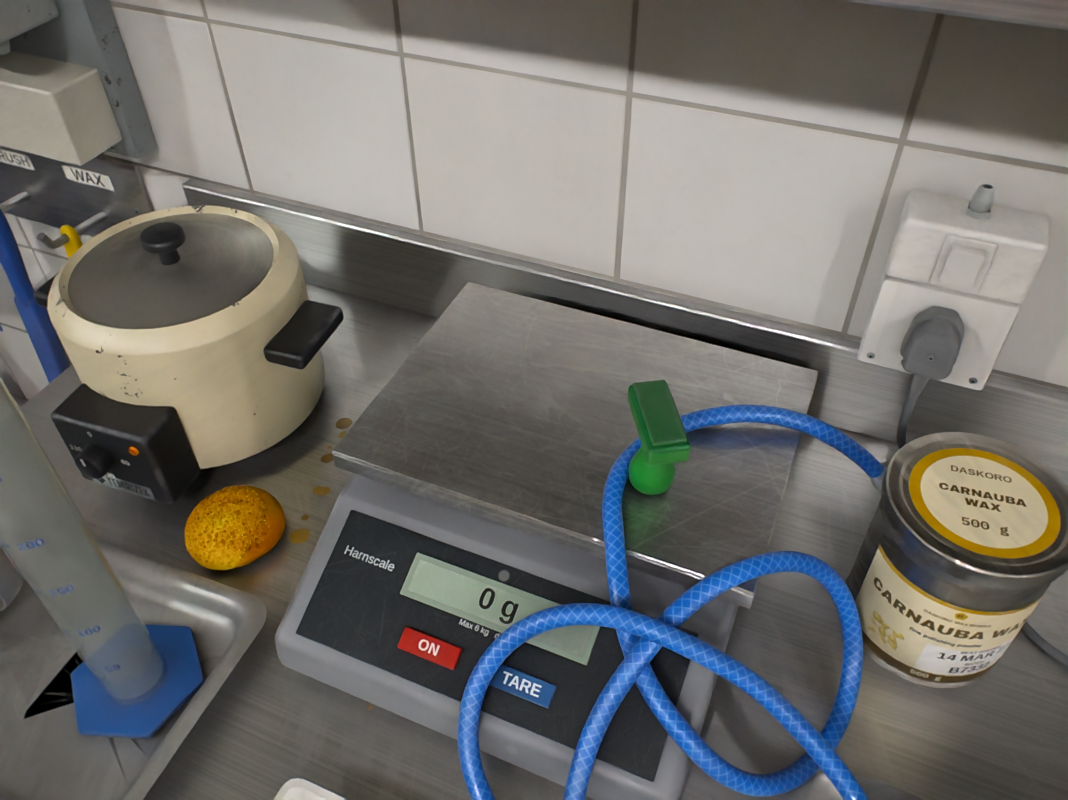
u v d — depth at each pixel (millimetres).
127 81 863
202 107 860
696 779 557
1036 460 568
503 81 707
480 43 693
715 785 554
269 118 834
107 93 858
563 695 540
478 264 826
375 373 839
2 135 870
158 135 912
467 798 550
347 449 617
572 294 803
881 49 578
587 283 789
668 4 615
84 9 799
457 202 807
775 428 627
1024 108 566
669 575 550
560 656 549
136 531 706
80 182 1007
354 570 596
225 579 671
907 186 629
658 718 512
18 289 1085
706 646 498
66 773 564
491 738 546
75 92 823
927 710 588
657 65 647
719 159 675
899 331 654
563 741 529
